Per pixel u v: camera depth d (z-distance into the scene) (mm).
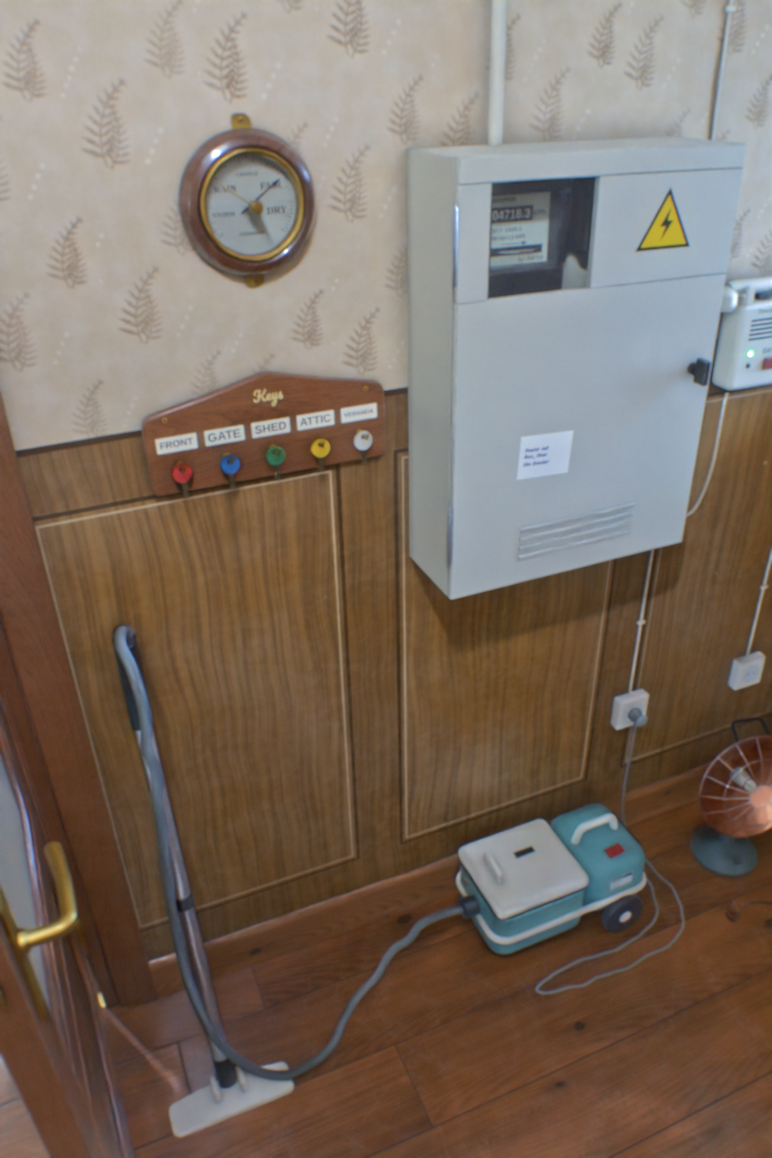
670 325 1419
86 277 1198
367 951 2029
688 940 2031
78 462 1316
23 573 1343
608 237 1296
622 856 1996
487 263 1239
